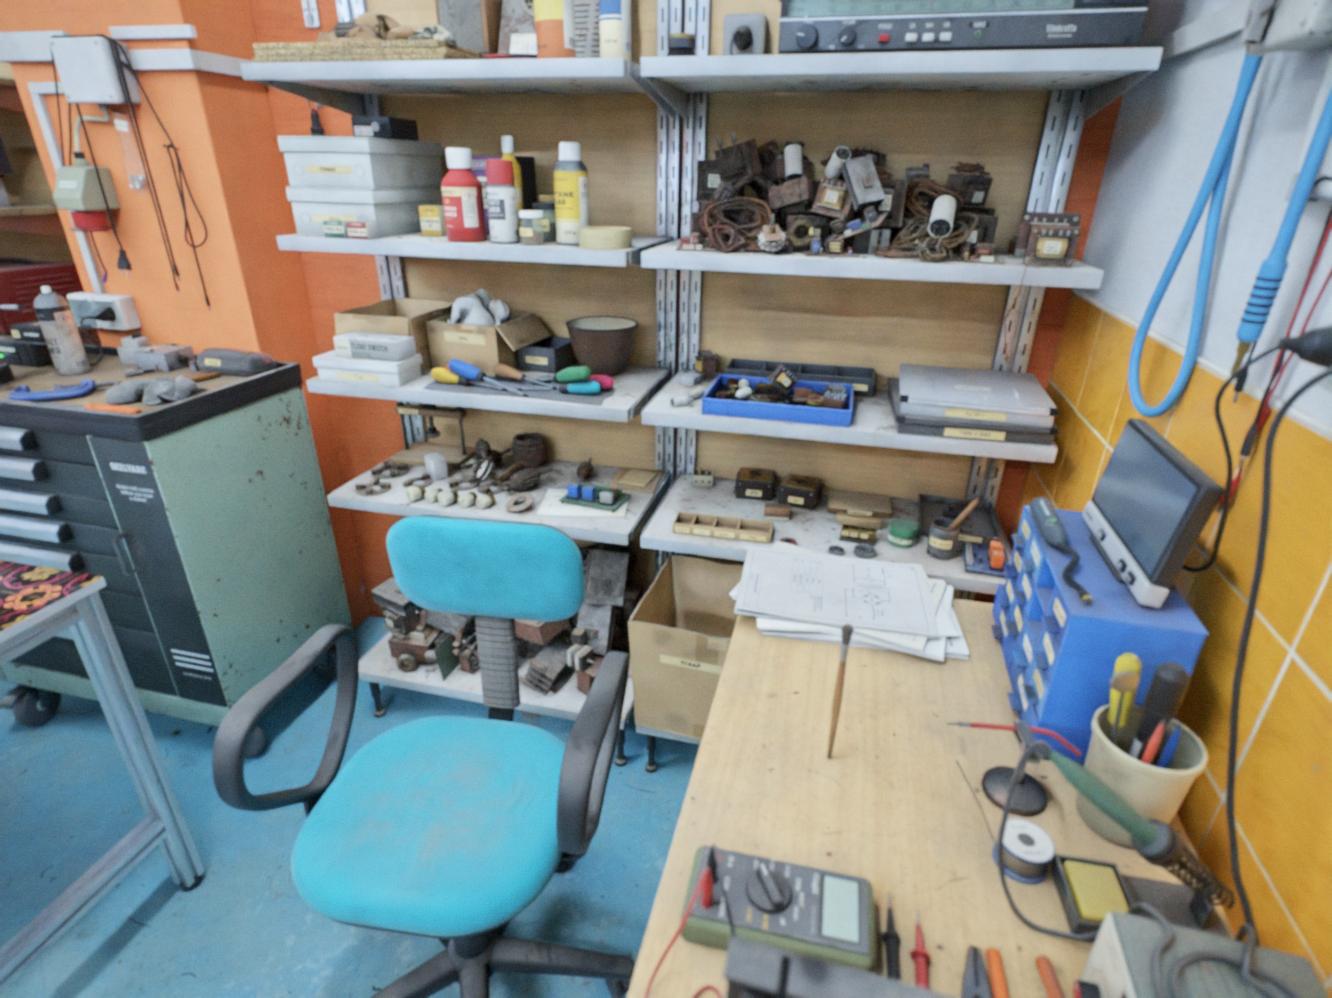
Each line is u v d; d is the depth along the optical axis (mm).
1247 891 740
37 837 1670
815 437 1421
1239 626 807
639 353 1846
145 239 1840
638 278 1768
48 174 1830
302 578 1941
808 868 679
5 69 1945
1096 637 781
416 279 1912
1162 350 1086
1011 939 657
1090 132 1455
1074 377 1481
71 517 1602
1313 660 683
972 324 1628
